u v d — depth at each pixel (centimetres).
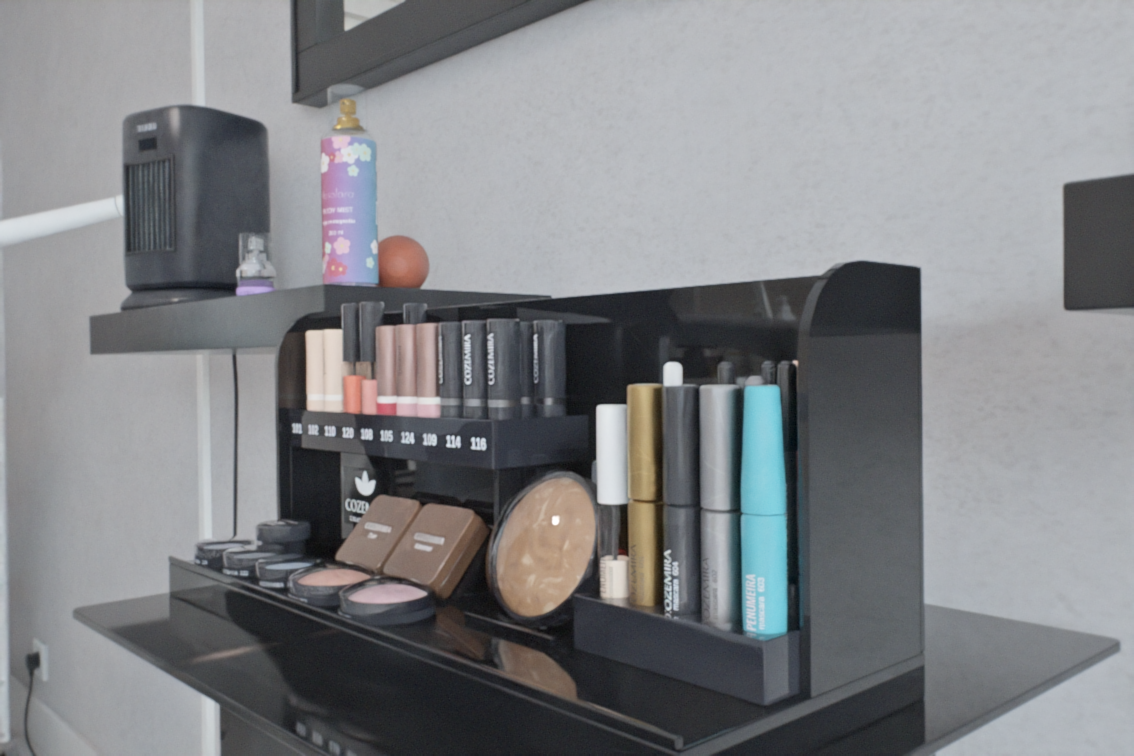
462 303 90.8
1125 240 36.9
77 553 213.2
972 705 45.2
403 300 86.5
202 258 119.4
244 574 63.7
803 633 40.2
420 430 61.7
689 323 55.8
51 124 222.2
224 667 52.3
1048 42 63.0
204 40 159.7
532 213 100.4
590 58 93.8
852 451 42.0
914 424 45.5
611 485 46.5
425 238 114.5
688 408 43.1
